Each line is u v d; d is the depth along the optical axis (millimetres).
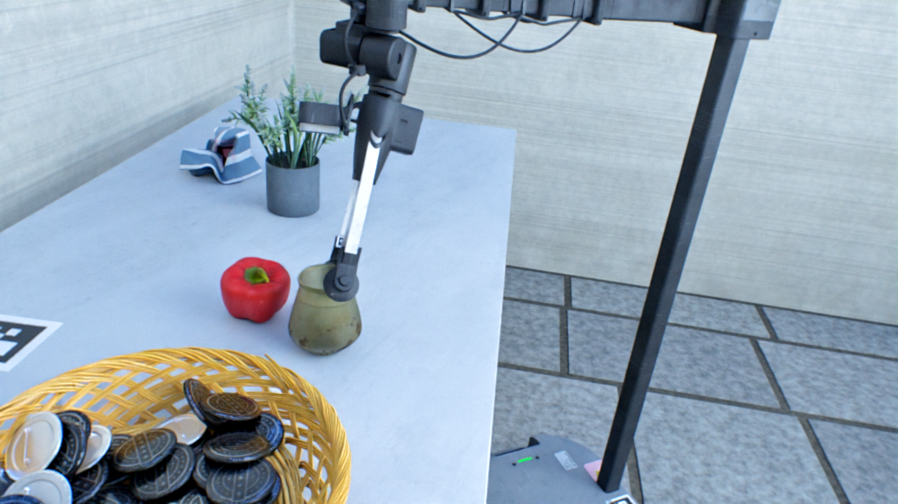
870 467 1762
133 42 1436
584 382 1971
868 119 2185
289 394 627
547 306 2355
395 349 798
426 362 781
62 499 508
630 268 2543
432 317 869
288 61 2353
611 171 2386
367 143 720
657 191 2394
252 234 1030
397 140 737
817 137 2233
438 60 2300
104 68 1353
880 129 2193
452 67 2304
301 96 1030
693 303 2468
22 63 1135
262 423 610
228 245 991
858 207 2316
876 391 2077
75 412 571
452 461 643
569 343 2148
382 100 722
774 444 1806
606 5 884
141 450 559
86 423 561
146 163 1248
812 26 2088
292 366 749
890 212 2308
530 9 843
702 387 2006
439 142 1540
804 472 1720
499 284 966
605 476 1374
